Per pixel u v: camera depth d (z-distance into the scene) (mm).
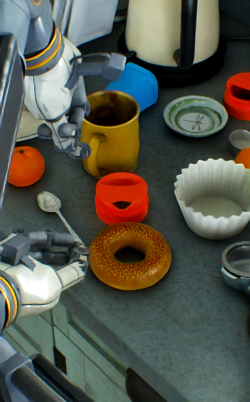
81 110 882
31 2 712
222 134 1216
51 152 1186
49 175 1150
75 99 880
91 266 996
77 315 1009
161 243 1010
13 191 1126
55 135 863
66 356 1215
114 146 1095
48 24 762
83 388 1225
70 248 877
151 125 1231
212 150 1189
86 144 932
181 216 1091
